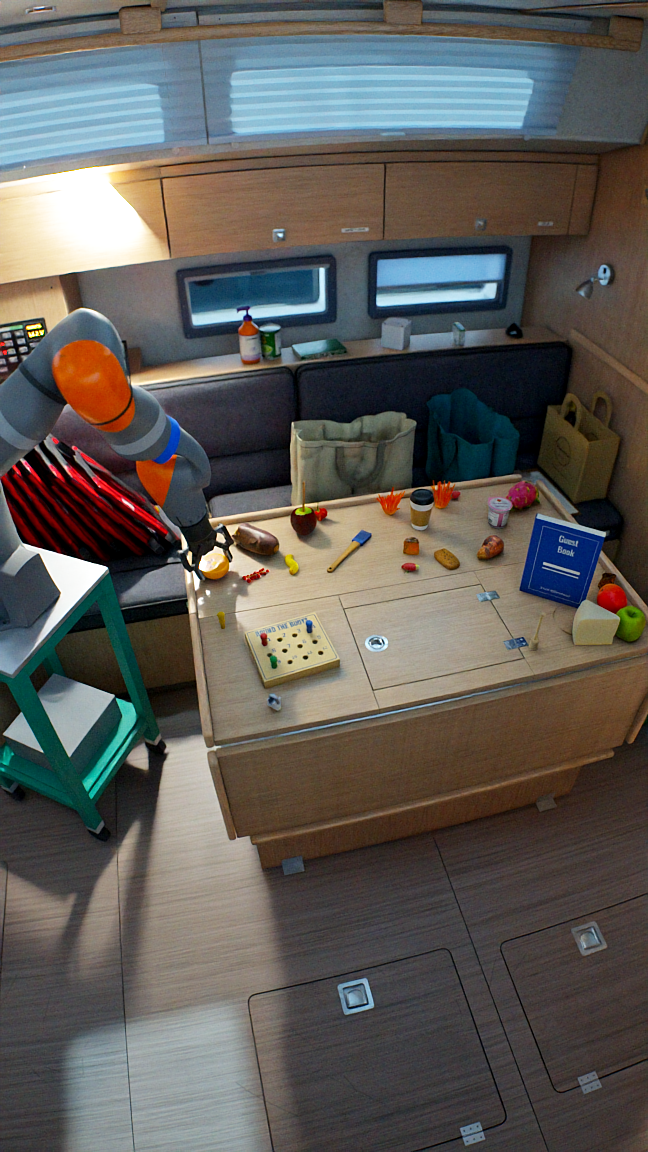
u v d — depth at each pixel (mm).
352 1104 1356
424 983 1571
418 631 1540
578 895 1728
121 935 1671
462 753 1529
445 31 1313
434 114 1656
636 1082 1348
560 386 2536
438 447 2306
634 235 1966
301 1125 1322
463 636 1524
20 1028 1470
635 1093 1330
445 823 1894
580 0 1123
